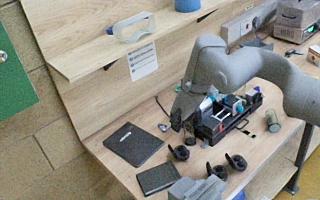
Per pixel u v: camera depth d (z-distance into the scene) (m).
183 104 0.731
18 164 1.045
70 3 0.905
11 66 0.738
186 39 1.349
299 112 0.506
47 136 1.081
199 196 0.770
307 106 0.490
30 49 0.902
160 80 1.347
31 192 1.139
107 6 0.999
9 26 0.830
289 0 1.544
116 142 1.130
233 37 1.518
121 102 1.238
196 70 0.655
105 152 1.111
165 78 1.365
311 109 0.486
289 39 1.575
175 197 0.839
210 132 1.030
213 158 1.023
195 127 1.083
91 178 1.342
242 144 1.056
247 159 1.000
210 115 1.123
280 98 1.231
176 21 1.049
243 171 0.963
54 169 1.171
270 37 1.666
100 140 1.166
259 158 0.996
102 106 1.176
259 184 1.603
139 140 1.123
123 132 1.170
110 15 1.022
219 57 0.596
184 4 1.081
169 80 1.390
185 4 1.080
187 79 0.692
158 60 1.283
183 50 1.367
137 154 1.067
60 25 0.914
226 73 0.578
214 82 0.606
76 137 1.179
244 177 0.943
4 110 0.774
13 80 0.757
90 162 1.294
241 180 0.936
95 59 0.896
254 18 1.565
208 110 1.100
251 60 0.609
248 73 0.599
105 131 1.205
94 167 1.325
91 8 0.962
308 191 1.790
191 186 0.856
